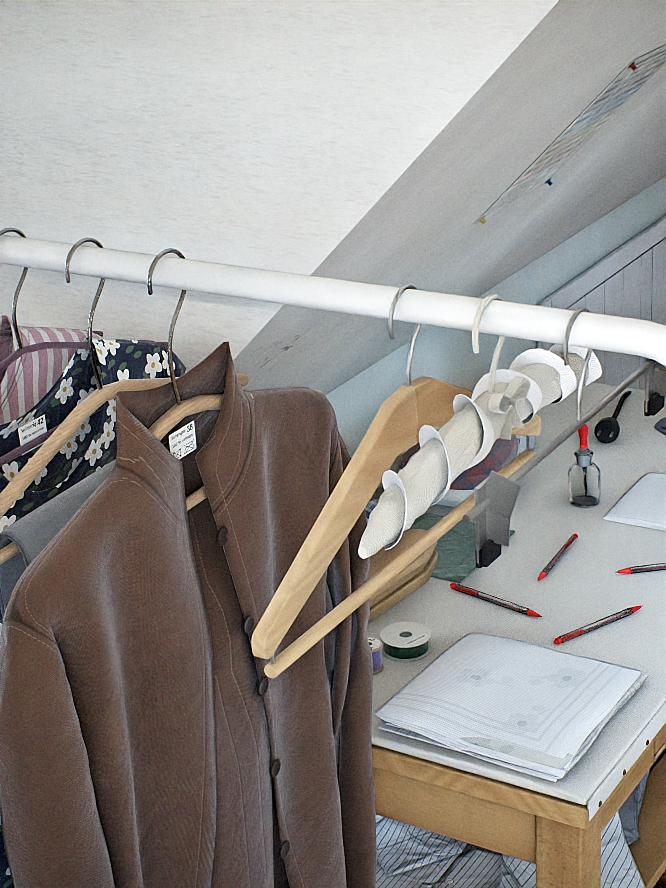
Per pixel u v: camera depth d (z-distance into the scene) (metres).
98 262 1.408
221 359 1.474
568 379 1.342
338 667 1.708
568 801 1.795
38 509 1.440
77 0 1.668
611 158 2.610
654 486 2.454
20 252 1.450
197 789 1.508
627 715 1.918
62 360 1.669
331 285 1.298
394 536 1.151
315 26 1.538
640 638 2.073
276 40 1.565
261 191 1.636
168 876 1.534
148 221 1.722
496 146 1.783
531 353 1.332
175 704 1.459
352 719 1.757
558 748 1.830
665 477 2.481
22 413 1.635
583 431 2.383
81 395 1.613
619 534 2.332
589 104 1.997
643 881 2.251
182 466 1.444
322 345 2.088
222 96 1.619
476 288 2.786
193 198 1.682
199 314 1.732
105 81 1.686
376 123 1.541
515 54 1.463
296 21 1.547
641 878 2.244
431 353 2.805
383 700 1.976
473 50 1.465
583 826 1.789
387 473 1.171
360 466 1.249
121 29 1.653
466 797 1.921
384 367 2.677
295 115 1.584
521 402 1.279
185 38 1.617
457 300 1.246
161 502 1.398
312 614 1.634
